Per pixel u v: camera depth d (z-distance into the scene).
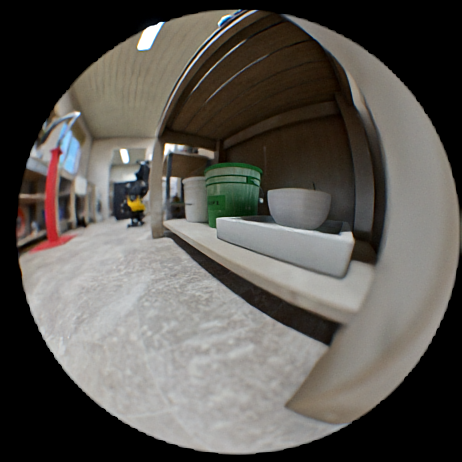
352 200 0.375
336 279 0.127
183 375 0.073
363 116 0.198
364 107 0.164
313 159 0.470
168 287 0.255
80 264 0.217
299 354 0.104
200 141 0.785
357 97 0.159
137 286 0.230
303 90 0.260
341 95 0.186
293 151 0.536
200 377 0.075
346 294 0.095
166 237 0.711
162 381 0.054
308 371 0.073
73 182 0.638
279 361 0.099
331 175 0.425
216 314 0.194
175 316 0.174
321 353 0.094
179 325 0.156
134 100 0.917
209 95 0.350
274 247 0.200
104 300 0.143
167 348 0.108
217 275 0.332
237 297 0.244
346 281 0.118
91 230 0.852
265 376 0.080
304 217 0.220
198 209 0.625
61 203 0.611
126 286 0.217
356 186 0.298
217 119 0.567
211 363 0.099
